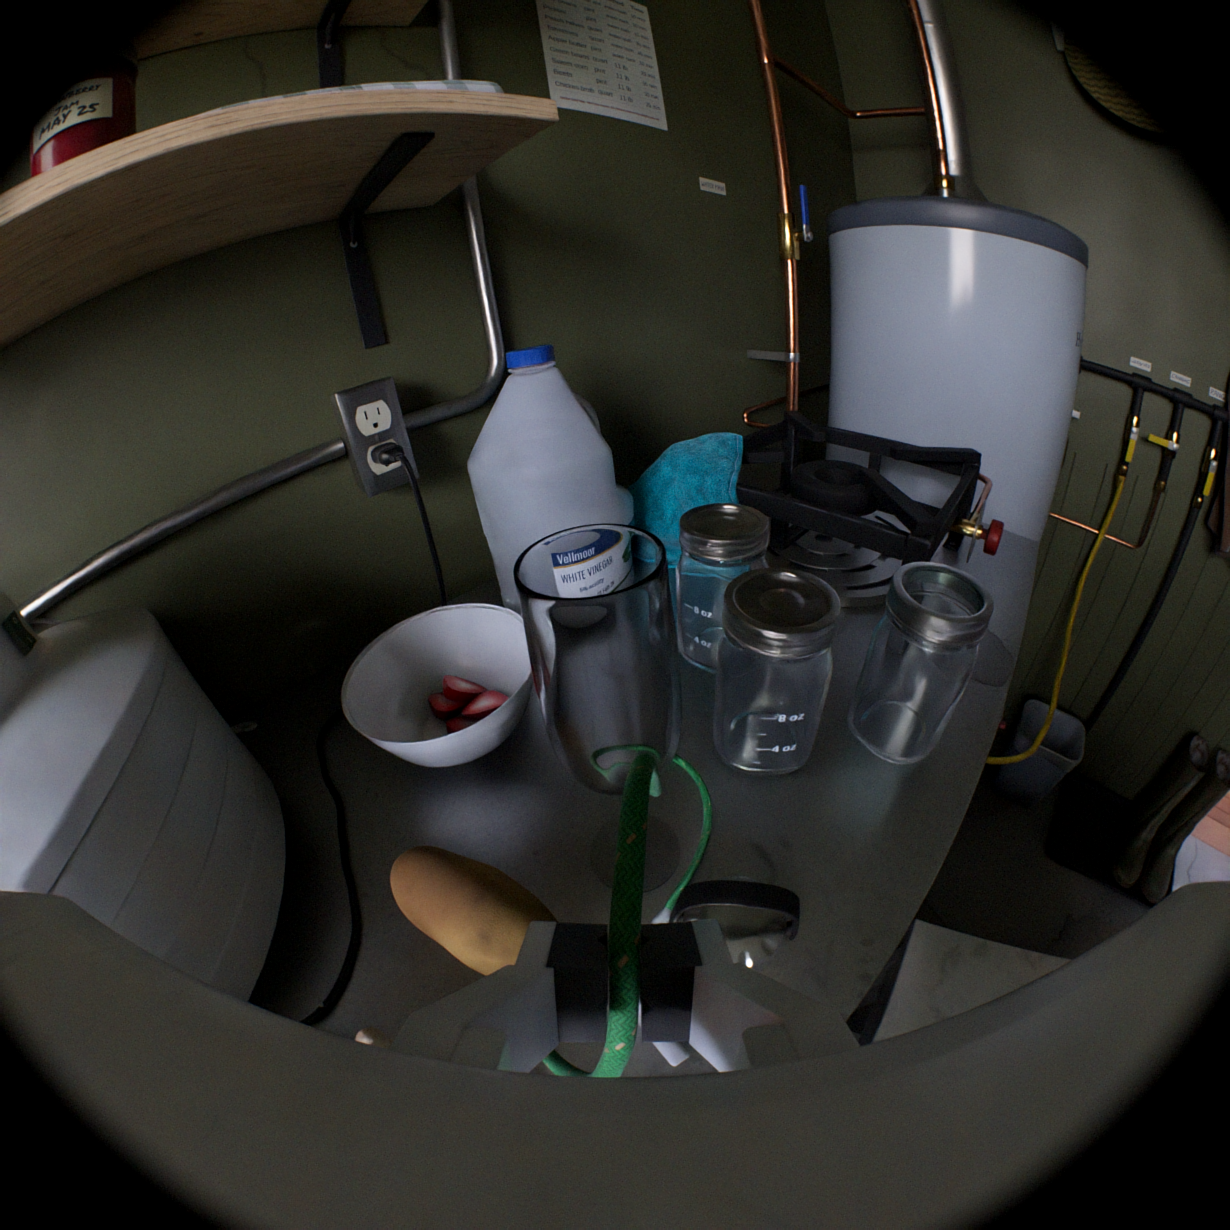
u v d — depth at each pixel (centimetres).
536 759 35.4
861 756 31.2
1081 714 94.4
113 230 13.1
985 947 28.1
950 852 95.0
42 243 8.9
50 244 9.5
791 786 30.3
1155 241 34.4
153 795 15.6
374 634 51.3
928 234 45.3
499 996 5.2
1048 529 88.7
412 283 39.1
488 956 18.5
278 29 15.6
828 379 101.2
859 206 51.7
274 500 38.8
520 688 31.7
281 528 40.2
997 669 35.0
